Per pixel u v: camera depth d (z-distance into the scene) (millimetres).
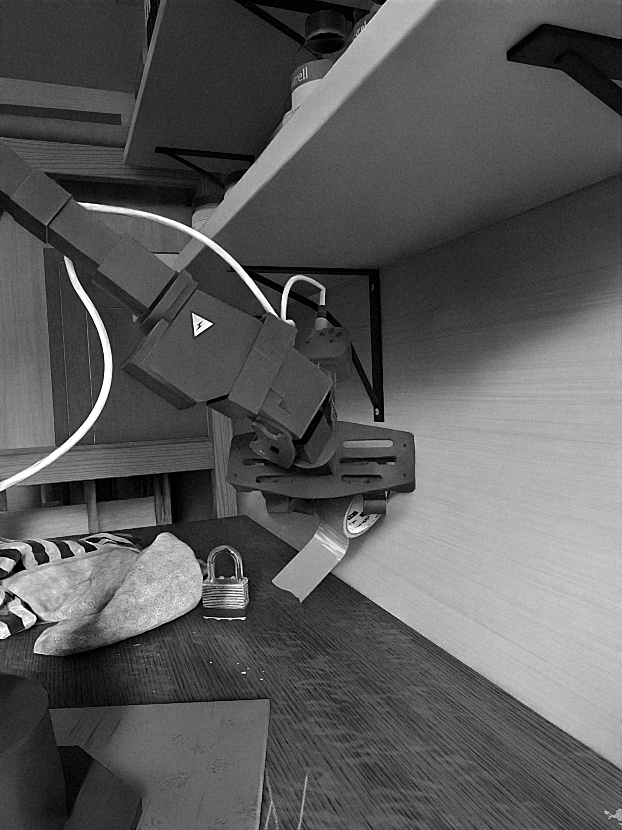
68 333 1351
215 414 1334
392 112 310
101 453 1258
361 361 811
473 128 334
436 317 643
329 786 412
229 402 371
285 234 554
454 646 648
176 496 2316
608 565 454
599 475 457
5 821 304
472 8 225
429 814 381
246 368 370
